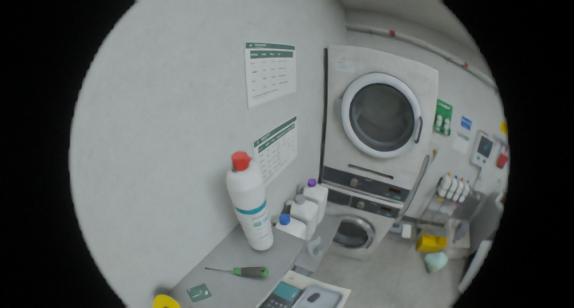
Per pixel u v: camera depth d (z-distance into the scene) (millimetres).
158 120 251
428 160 1346
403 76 659
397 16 822
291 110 714
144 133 226
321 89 957
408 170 894
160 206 287
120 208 177
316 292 639
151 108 226
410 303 789
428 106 646
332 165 1188
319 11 671
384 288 1148
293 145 808
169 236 310
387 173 990
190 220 378
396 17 844
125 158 190
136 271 178
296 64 646
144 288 179
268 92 543
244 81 438
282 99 633
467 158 1028
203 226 425
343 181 1198
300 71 691
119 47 88
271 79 535
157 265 256
